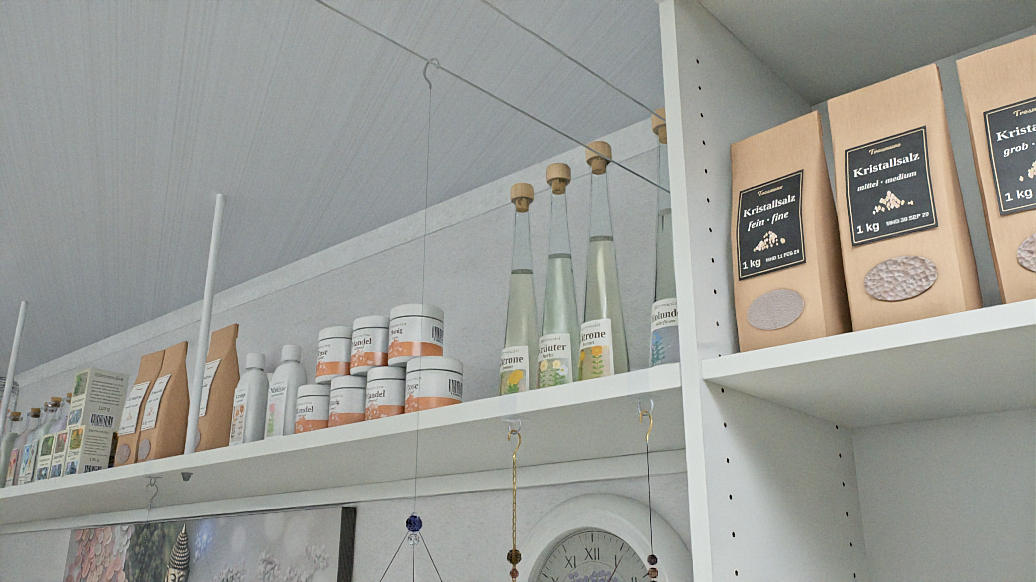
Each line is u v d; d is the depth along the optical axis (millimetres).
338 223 1686
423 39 1112
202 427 1498
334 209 1622
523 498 1318
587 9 1053
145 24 1084
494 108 1274
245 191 1548
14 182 1516
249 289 2023
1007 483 878
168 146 1389
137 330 2382
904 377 751
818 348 696
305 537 1607
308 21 1077
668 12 886
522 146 1385
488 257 1504
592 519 1171
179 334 2240
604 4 1043
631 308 1266
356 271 1766
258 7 1051
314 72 1185
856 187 734
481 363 1452
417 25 1084
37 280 2013
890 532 942
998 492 881
